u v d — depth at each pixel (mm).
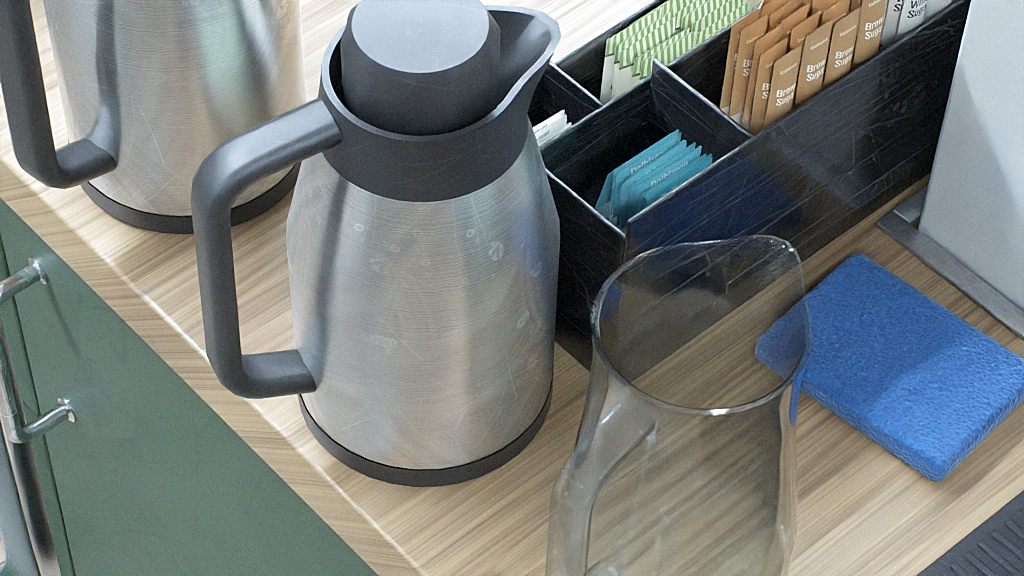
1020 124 1125
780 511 1123
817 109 1120
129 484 1424
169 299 1195
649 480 1132
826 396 1150
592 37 1311
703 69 1185
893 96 1166
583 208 1089
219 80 1141
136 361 1294
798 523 1119
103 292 1236
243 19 1127
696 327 1177
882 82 1149
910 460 1133
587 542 1110
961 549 1107
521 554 1106
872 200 1225
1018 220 1163
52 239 1254
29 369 1464
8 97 1117
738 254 1158
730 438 1148
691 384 1167
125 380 1326
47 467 1544
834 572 1103
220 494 1303
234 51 1133
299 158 985
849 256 1201
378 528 1115
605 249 1094
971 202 1183
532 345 1083
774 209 1155
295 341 1115
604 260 1100
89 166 1173
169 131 1159
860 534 1115
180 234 1220
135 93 1141
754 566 1104
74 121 1191
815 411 1158
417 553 1105
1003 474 1138
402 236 1005
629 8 1325
